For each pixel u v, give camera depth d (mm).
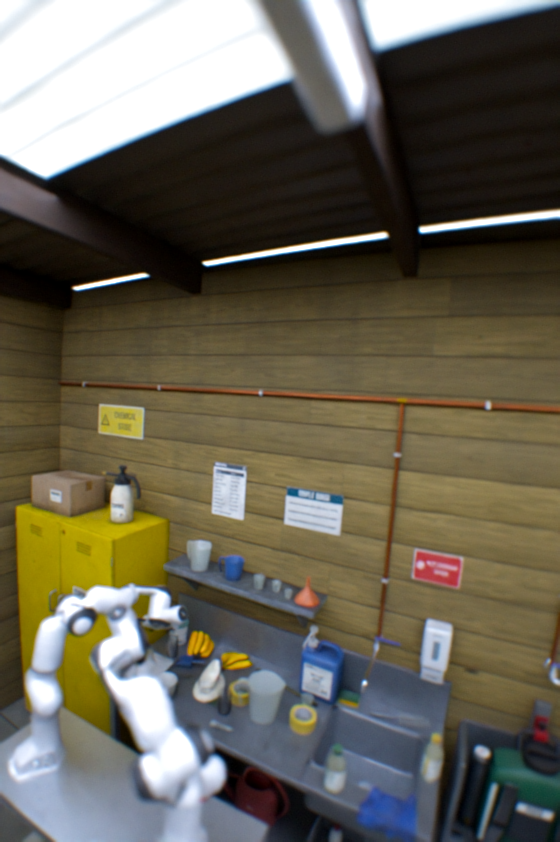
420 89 930
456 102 928
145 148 1202
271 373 2007
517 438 1507
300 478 1953
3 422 2450
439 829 1456
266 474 2041
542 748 1358
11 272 2318
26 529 2326
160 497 2390
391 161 990
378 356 1754
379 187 988
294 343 1942
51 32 767
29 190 1268
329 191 1397
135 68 864
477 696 1593
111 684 1063
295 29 481
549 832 1230
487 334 1544
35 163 1261
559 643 1446
